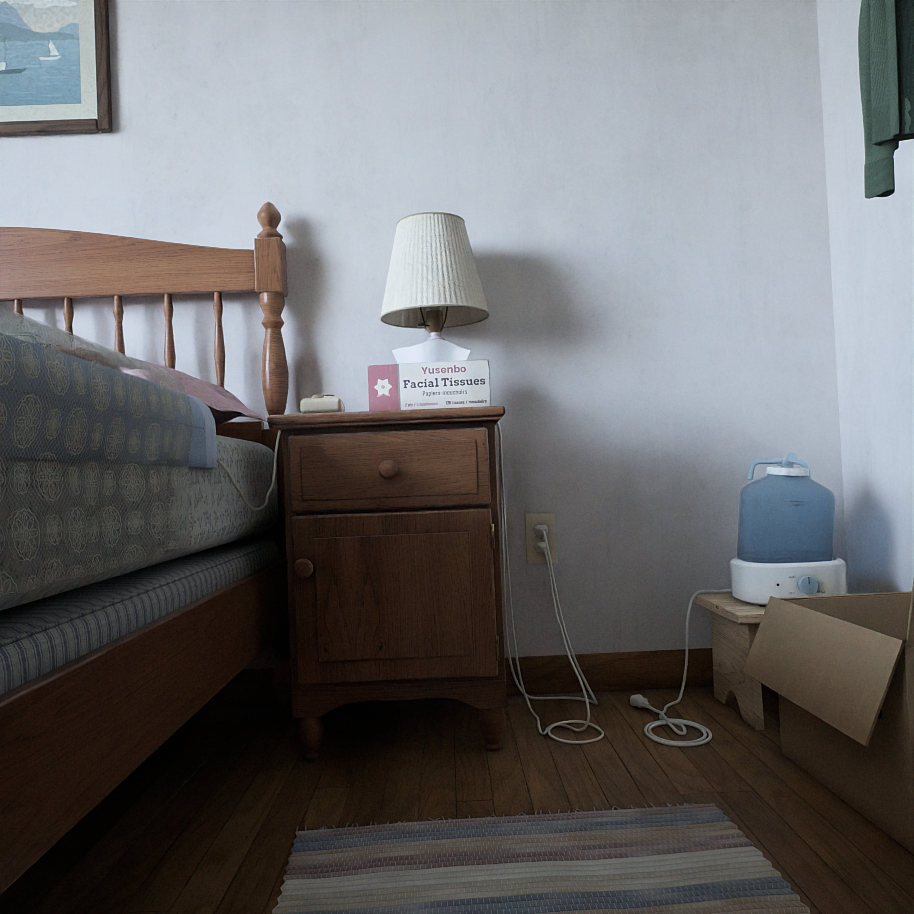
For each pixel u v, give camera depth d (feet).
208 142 5.915
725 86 5.983
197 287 5.677
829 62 5.852
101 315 5.868
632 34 5.983
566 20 5.979
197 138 5.914
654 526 5.886
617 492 5.889
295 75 5.938
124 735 2.653
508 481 5.879
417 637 4.535
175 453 3.320
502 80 5.959
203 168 5.909
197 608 3.466
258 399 5.869
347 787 4.193
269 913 2.989
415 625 4.537
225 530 4.126
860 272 5.545
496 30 5.969
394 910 2.940
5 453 2.039
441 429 4.587
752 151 5.973
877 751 3.448
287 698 5.572
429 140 5.939
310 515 4.587
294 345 5.883
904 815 3.272
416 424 4.650
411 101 5.945
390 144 5.934
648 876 3.104
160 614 3.210
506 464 5.883
